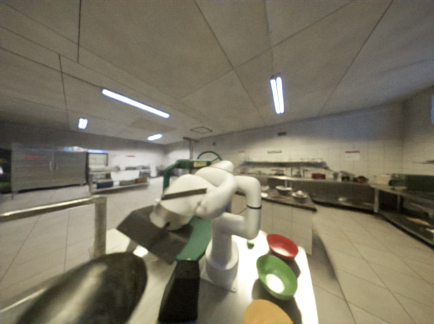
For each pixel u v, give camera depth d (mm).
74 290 142
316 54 1159
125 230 163
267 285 304
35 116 2856
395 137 2075
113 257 160
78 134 4325
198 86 1667
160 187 3847
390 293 773
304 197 1184
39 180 3236
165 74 1442
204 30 955
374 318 648
